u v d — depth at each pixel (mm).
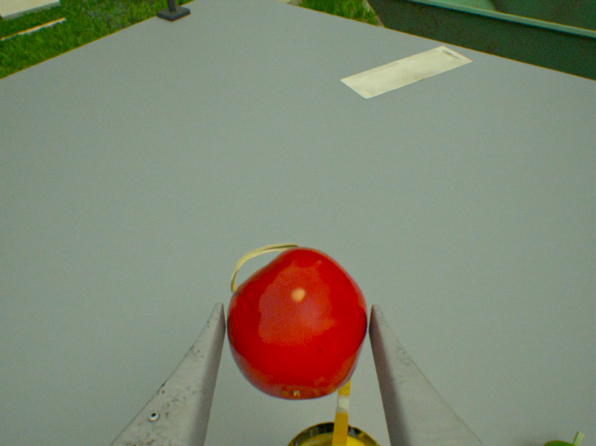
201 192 558
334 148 608
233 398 367
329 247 479
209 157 611
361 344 188
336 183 555
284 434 344
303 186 554
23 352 410
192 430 137
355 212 515
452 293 427
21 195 577
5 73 2585
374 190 541
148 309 436
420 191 534
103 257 489
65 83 801
